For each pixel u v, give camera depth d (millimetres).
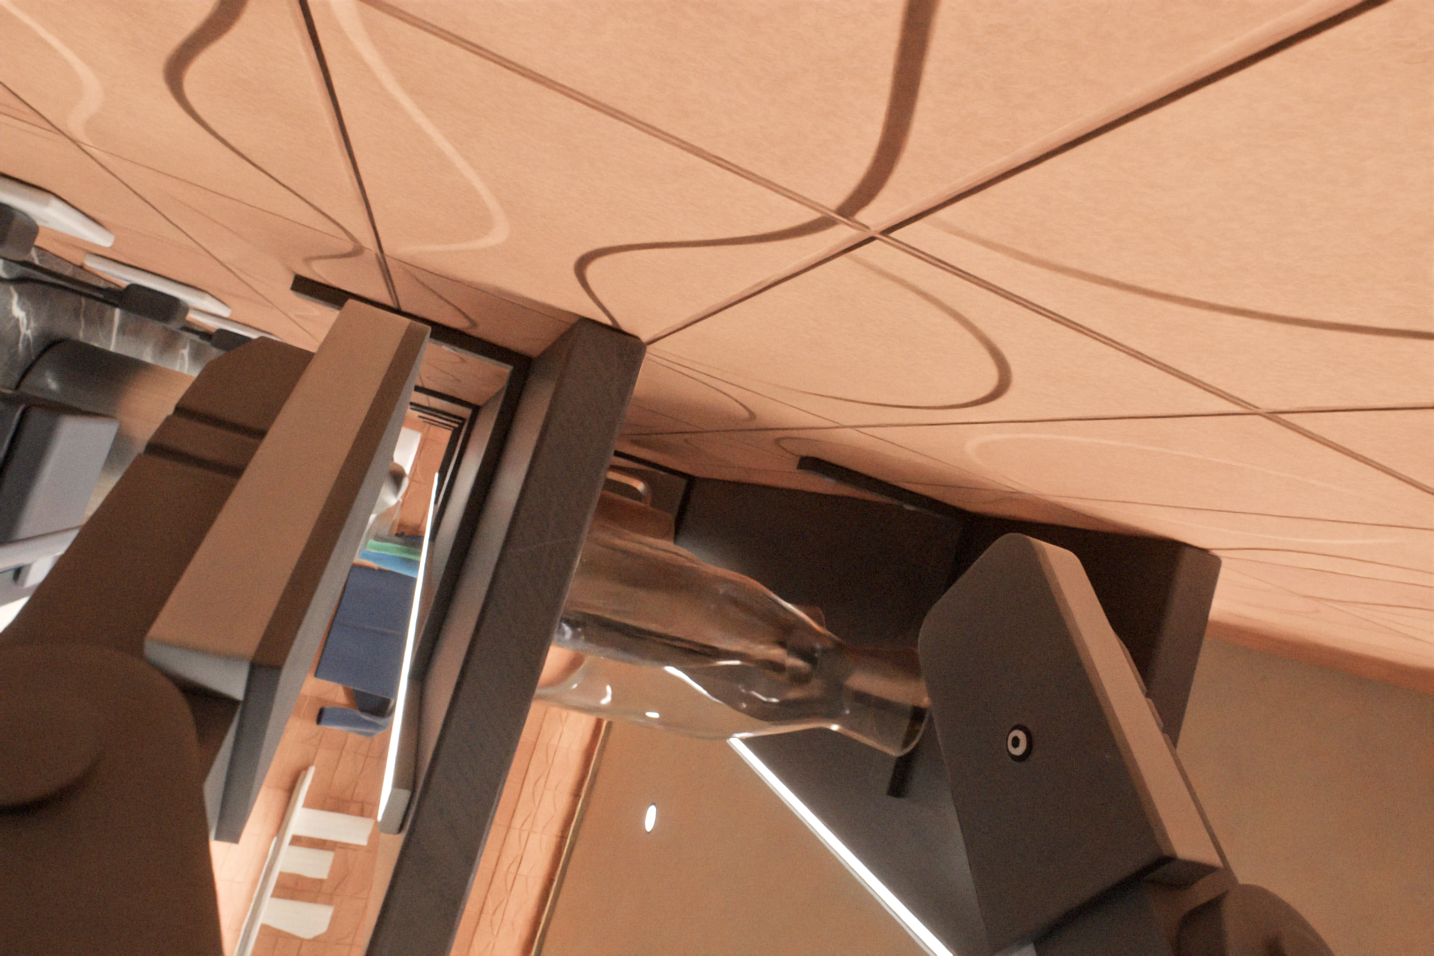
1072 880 73
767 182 146
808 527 788
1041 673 84
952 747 93
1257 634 882
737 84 117
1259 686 1172
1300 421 183
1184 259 127
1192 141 98
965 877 463
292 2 133
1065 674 81
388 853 320
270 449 55
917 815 516
